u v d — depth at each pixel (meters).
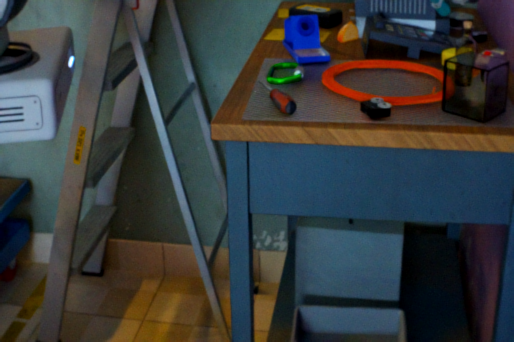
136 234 2.362
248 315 1.266
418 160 1.138
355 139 1.128
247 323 1.272
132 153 2.274
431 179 1.145
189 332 2.101
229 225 1.217
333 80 1.300
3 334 2.075
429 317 1.736
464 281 2.056
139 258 2.381
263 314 2.178
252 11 2.080
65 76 1.138
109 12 1.692
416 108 1.202
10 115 0.994
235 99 1.257
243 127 1.150
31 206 2.393
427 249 2.029
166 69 2.173
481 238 1.789
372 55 1.491
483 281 1.718
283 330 1.713
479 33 1.578
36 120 1.002
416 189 1.154
